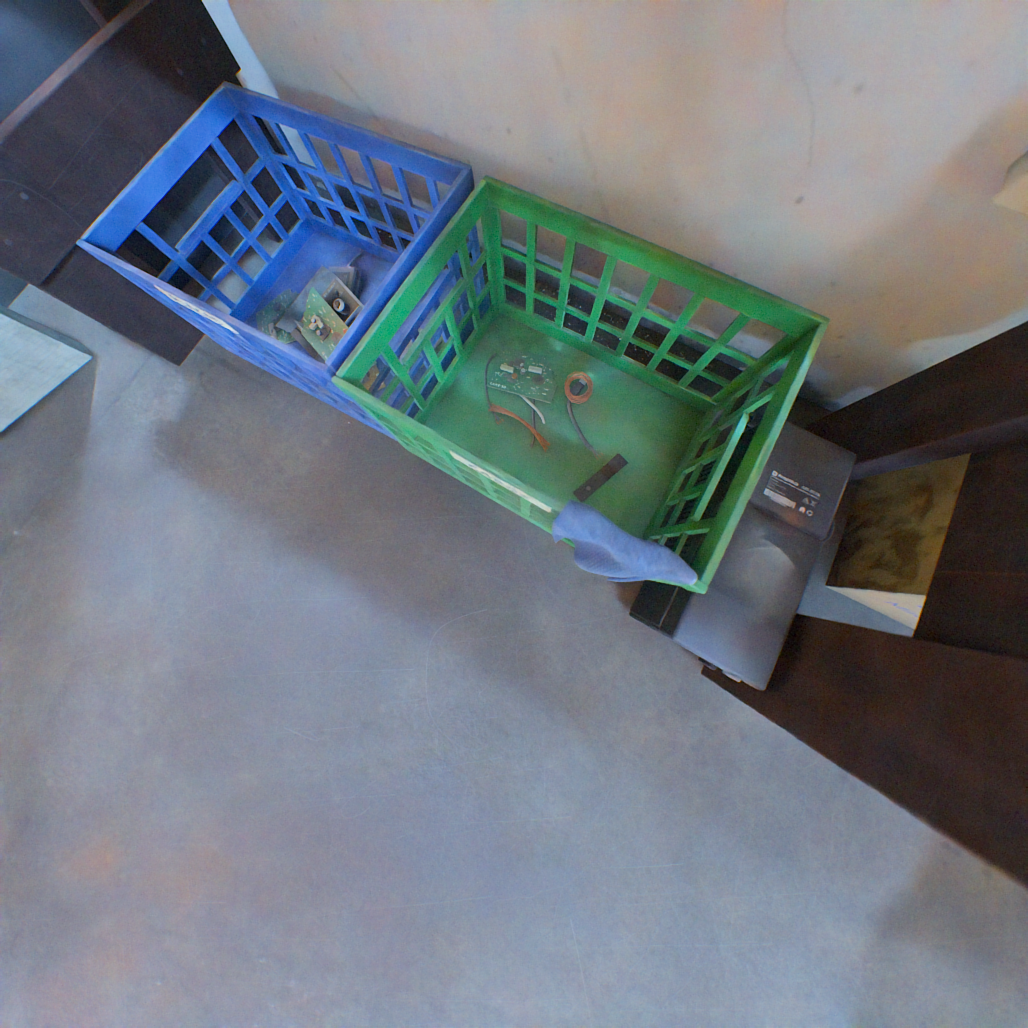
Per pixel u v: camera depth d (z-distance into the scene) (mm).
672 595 372
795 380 300
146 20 368
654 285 373
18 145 337
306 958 405
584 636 468
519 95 361
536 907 405
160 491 546
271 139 549
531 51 323
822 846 402
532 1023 380
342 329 518
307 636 487
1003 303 305
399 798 438
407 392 481
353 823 434
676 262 336
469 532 506
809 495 346
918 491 404
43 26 376
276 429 558
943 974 367
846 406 448
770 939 385
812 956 379
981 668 202
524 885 410
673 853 409
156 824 444
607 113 337
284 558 513
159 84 401
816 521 341
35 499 556
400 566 501
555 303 482
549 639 469
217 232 633
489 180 366
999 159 238
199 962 408
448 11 326
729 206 354
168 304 461
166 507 540
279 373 528
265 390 575
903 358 395
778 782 419
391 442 543
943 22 203
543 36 309
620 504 494
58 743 472
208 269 637
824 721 273
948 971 368
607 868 410
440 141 454
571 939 396
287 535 520
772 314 330
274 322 589
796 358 319
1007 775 170
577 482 504
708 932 390
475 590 488
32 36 373
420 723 455
